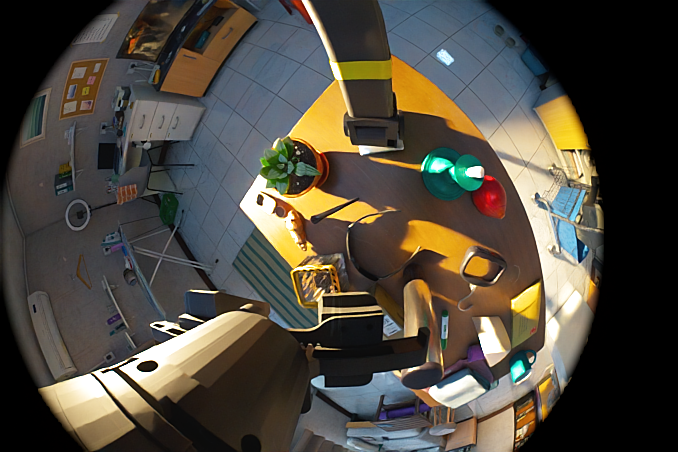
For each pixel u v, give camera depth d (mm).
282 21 764
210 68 1033
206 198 1664
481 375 284
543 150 306
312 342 78
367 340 74
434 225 305
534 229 507
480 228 255
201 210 1755
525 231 191
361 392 1589
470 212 260
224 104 1249
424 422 881
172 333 96
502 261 218
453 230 287
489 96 441
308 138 365
